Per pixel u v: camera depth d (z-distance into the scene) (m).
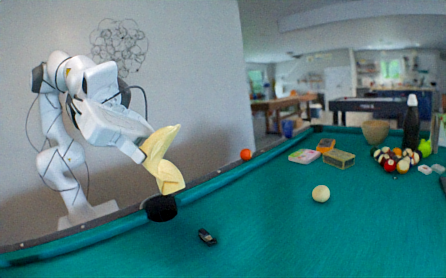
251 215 0.525
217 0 1.929
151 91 1.504
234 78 2.207
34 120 0.751
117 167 1.298
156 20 1.448
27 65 0.646
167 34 1.552
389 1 1.663
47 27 0.715
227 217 0.526
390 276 0.200
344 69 6.061
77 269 0.238
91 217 0.561
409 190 0.439
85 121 0.190
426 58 4.166
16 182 0.577
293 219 0.477
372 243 0.308
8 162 0.533
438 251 0.177
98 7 1.022
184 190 0.636
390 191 0.476
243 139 2.366
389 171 0.573
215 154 2.057
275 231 0.440
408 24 2.476
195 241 0.424
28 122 0.707
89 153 1.121
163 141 0.276
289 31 2.964
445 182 0.358
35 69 0.335
